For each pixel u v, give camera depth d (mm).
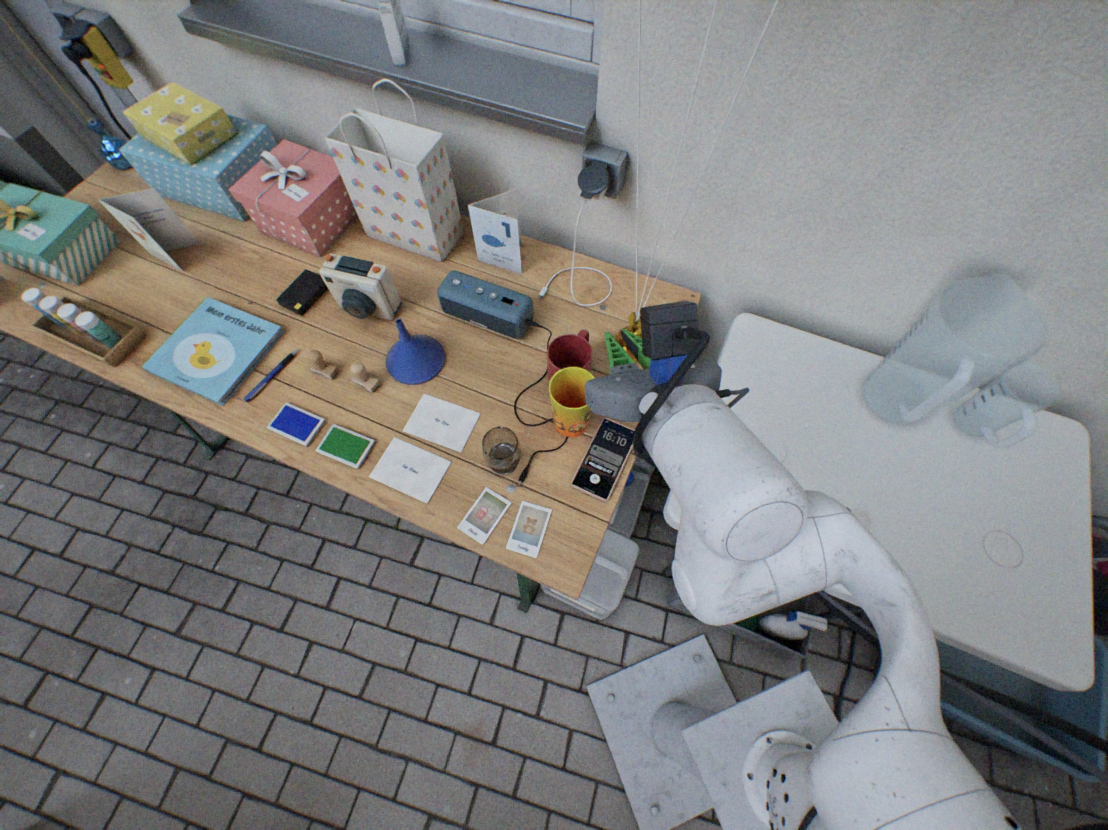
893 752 261
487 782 1333
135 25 1173
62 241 1052
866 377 1011
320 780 1339
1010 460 930
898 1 607
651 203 988
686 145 863
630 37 760
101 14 1179
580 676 1442
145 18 1141
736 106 779
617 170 913
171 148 1089
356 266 980
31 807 1319
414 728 1389
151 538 1629
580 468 900
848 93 704
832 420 970
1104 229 711
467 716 1401
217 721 1401
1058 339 873
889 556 341
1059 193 698
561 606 1526
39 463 1748
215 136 1113
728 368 1024
